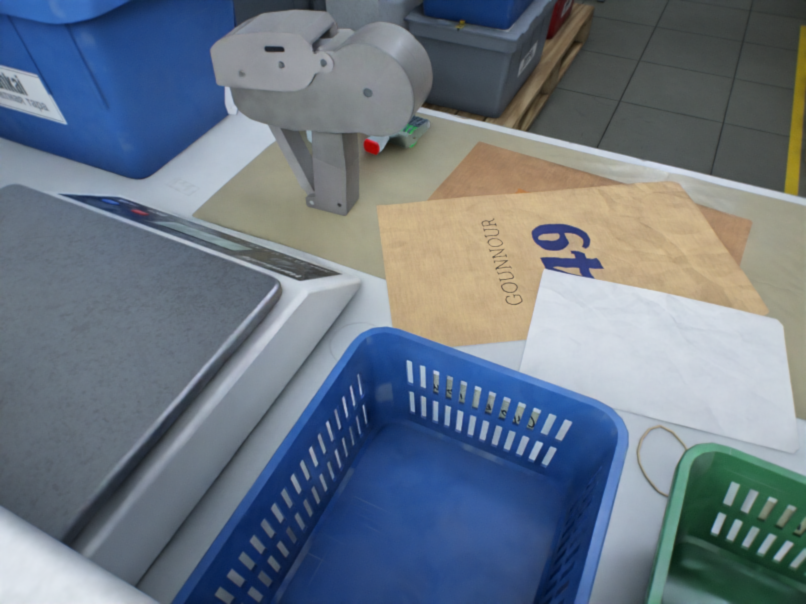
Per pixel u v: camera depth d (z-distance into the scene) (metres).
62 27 0.560
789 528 0.367
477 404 0.433
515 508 0.427
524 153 0.736
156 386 0.380
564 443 0.413
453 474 0.445
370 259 0.610
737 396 0.491
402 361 0.438
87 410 0.368
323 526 0.420
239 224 0.651
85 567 0.135
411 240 0.625
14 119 0.724
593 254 0.606
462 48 1.994
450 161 0.727
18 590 0.130
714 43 2.853
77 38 0.568
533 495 0.433
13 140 0.764
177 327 0.413
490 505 0.429
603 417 0.382
